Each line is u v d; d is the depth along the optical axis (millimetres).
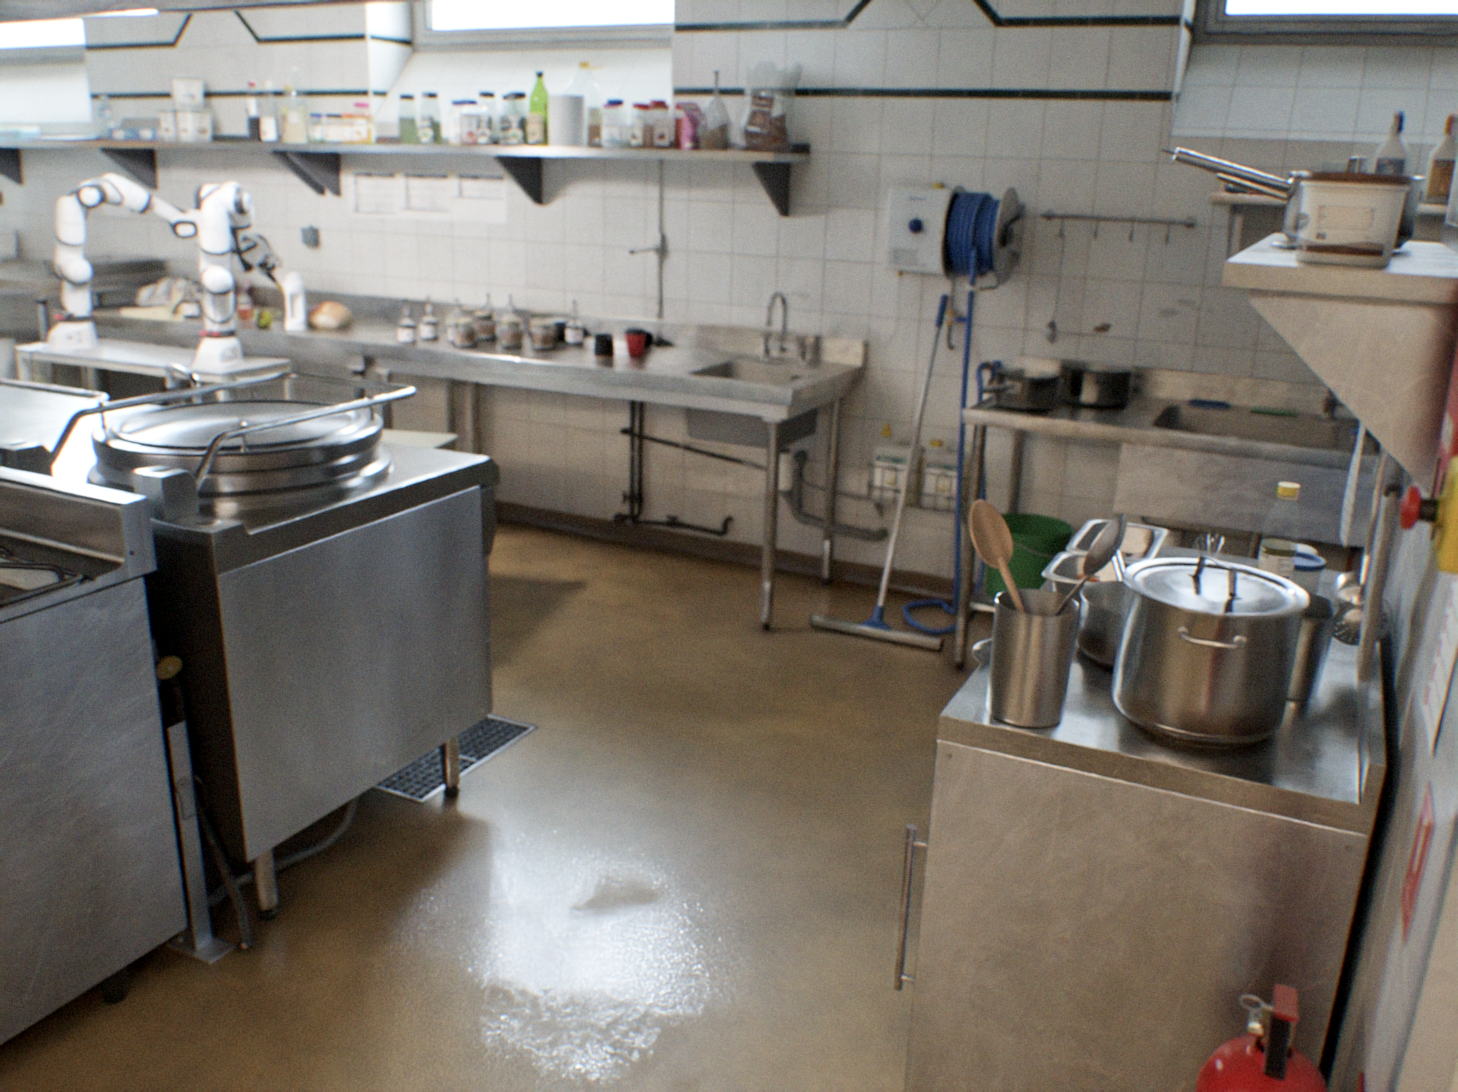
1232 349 4197
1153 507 3749
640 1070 2302
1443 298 1364
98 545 2273
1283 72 4090
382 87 5567
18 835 2132
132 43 6070
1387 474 1578
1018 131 4323
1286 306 1491
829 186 4680
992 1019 1871
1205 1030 1720
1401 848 1399
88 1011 2397
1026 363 4483
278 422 2685
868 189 4616
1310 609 1907
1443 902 1051
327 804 2780
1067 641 1713
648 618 4607
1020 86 4280
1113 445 4460
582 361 4672
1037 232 4385
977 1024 1885
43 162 6578
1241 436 4101
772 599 4487
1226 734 1672
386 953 2617
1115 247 4280
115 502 2234
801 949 2680
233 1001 2447
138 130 5820
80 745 2221
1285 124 3986
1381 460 1850
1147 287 4268
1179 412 4169
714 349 5030
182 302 5580
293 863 2920
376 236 5698
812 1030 2426
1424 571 1670
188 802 2505
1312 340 1488
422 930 2701
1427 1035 1086
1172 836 1669
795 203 4758
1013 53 4262
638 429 5268
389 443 3250
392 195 5594
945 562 4867
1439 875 1105
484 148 4918
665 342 5122
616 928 2733
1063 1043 1827
